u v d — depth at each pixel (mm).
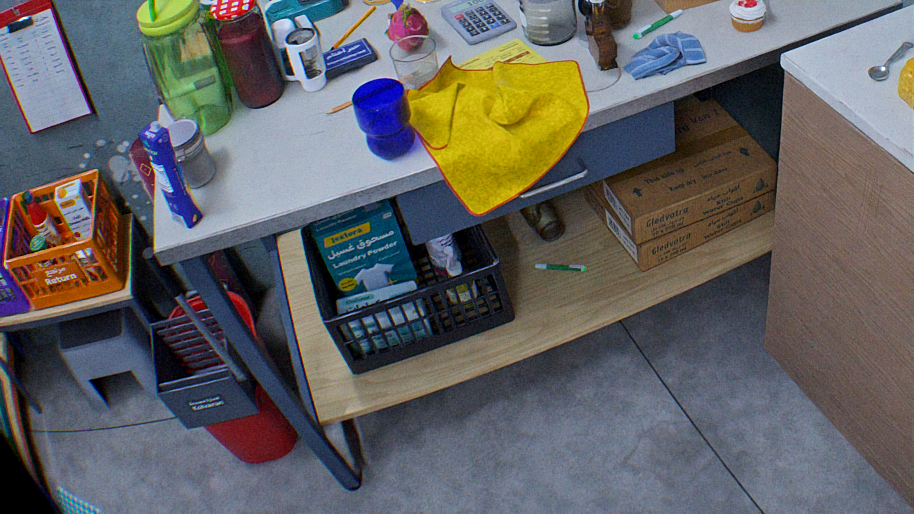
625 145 1274
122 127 1417
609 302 1619
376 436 1457
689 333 1791
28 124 1229
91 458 1104
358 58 1285
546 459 1458
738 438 1521
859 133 1126
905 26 1328
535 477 1413
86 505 923
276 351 1628
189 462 1248
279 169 1039
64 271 1146
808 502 1366
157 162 849
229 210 950
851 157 1160
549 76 1267
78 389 1298
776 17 1437
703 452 1489
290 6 1399
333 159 1069
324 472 1340
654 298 1631
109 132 1398
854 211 1189
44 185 1284
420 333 1476
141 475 1146
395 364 1426
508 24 1395
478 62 1305
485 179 1119
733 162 1777
